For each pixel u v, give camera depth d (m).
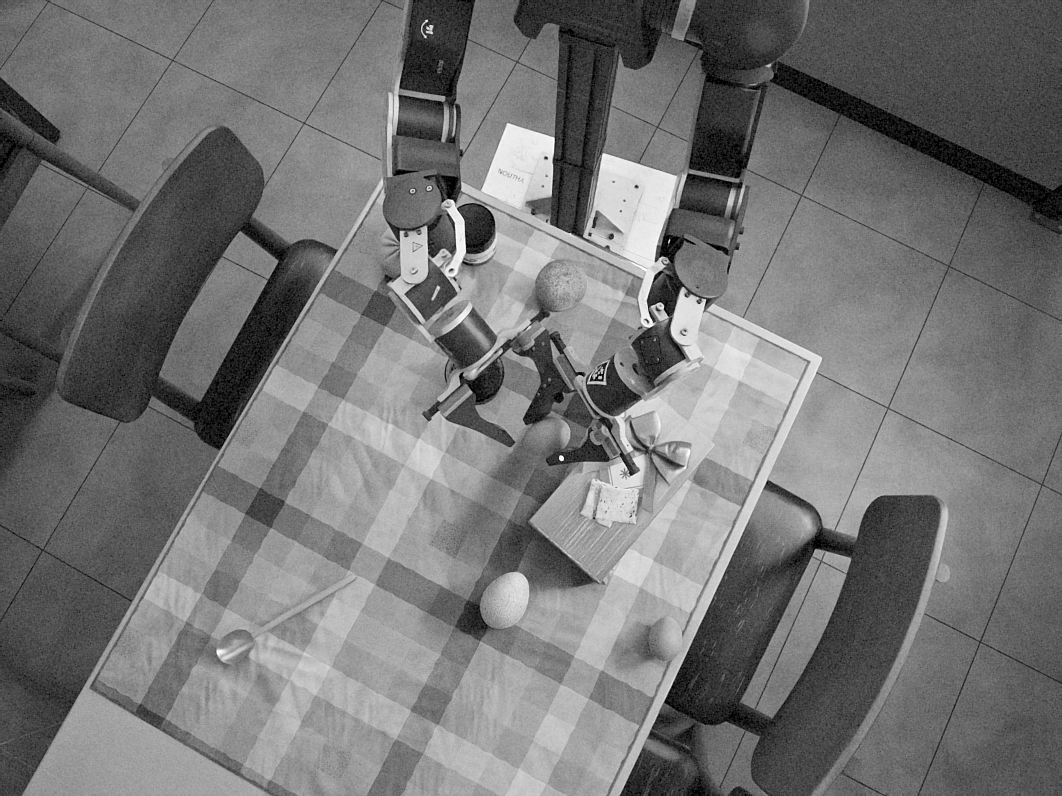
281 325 1.442
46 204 1.971
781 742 1.112
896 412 1.883
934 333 1.919
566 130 1.073
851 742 0.989
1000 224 1.972
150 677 1.058
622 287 1.161
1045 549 1.825
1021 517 1.838
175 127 2.010
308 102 2.024
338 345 1.143
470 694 1.056
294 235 1.957
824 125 2.018
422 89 0.894
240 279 1.936
